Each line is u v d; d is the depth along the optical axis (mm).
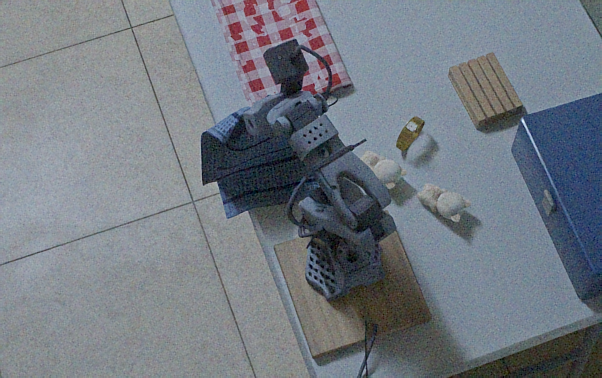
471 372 2205
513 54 1666
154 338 2244
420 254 1528
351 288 1493
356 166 1312
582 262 1440
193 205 2371
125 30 2567
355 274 1412
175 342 2240
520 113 1622
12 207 2375
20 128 2458
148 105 2480
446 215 1525
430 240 1536
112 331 2252
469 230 1542
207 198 2378
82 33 2565
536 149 1494
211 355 2227
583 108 1519
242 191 1573
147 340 2242
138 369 2216
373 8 1705
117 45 2550
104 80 2509
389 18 1697
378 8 1705
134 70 2520
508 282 1508
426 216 1552
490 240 1535
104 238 2341
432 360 1462
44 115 2472
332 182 1303
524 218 1549
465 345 1471
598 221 1446
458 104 1630
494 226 1544
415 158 1592
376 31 1687
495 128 1611
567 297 1498
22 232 2349
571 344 2227
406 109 1627
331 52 1655
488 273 1514
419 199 1551
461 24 1690
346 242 1441
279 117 1336
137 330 2252
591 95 1633
